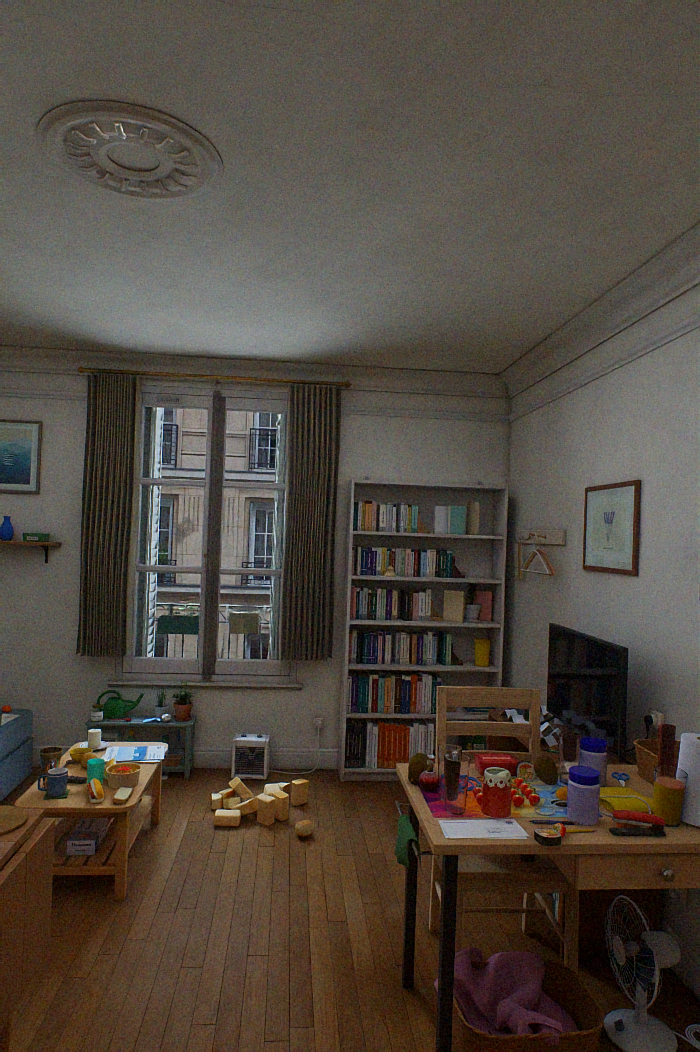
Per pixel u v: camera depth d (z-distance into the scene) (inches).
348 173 79.84
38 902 68.39
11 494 167.23
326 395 168.99
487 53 59.22
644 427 109.97
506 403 178.44
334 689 173.81
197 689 170.78
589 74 61.37
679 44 57.23
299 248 101.40
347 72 62.34
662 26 55.32
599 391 126.75
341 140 73.19
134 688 169.42
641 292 108.57
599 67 60.42
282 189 84.12
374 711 167.00
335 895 112.26
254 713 171.97
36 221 95.37
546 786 85.49
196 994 86.96
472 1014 79.16
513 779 87.68
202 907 107.20
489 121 68.89
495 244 97.55
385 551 169.52
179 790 155.11
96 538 162.58
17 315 138.85
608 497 120.44
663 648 102.00
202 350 160.96
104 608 162.72
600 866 70.09
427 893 113.96
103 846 114.52
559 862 74.45
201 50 60.13
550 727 124.69
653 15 54.20
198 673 171.75
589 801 74.09
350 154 75.82
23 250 105.67
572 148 73.05
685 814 75.19
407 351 155.43
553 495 147.19
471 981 79.39
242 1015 83.47
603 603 121.98
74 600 168.34
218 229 95.96
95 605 162.43
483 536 167.80
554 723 126.98
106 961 92.89
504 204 85.83
